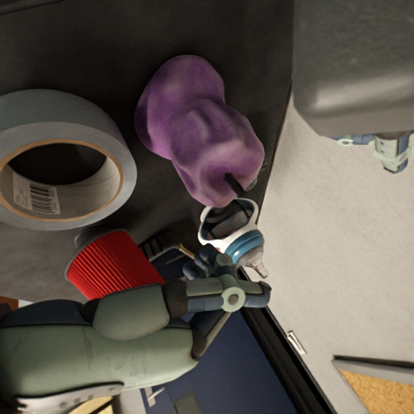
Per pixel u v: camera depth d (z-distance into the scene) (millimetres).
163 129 183
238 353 1762
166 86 173
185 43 181
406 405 424
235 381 1667
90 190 220
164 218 354
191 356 105
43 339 87
